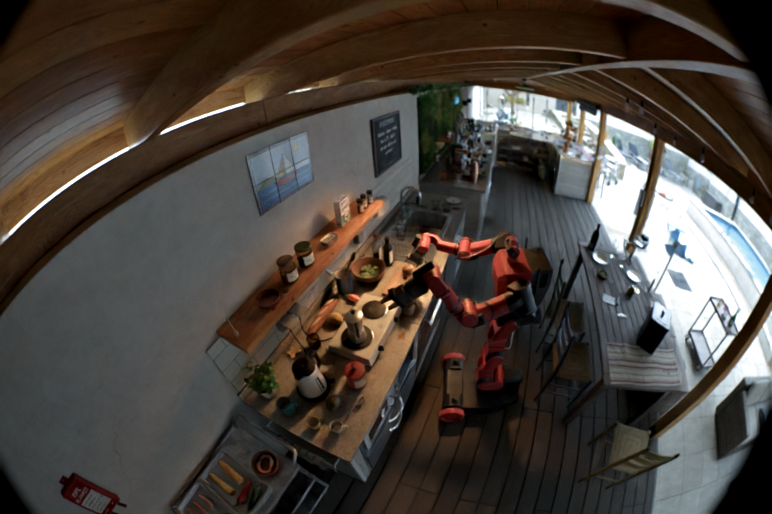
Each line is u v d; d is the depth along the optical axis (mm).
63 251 445
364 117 1953
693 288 2300
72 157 615
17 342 248
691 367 1407
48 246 450
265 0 331
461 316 1198
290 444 1177
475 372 2000
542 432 1661
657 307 1259
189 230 919
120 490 496
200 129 985
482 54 1395
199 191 925
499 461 1561
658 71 449
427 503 1391
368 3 295
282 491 938
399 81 2767
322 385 1304
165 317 858
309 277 1381
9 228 344
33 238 382
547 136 5879
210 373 1094
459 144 3464
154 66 471
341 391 1355
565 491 1162
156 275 807
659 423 1097
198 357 1025
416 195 3221
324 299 1923
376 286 2011
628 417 1432
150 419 759
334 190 1813
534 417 1795
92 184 593
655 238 3565
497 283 1304
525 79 5411
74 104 315
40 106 182
